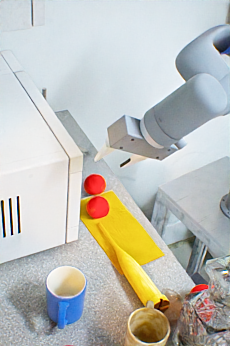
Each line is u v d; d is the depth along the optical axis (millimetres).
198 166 2151
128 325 937
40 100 1151
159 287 1126
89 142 1492
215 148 2126
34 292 1085
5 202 1005
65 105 1618
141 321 994
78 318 1038
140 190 2072
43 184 1022
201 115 822
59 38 1455
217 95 819
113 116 1744
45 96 1278
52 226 1116
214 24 1691
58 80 1545
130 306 1082
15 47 1410
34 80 1506
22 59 1443
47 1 1367
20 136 1043
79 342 1008
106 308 1073
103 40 1529
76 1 1407
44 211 1074
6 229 1055
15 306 1055
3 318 1032
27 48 1429
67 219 1127
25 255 1137
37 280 1109
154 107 880
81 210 1278
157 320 980
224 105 827
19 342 996
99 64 1578
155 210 1641
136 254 1188
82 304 1018
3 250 1092
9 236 1073
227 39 937
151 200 2150
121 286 1119
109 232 1232
